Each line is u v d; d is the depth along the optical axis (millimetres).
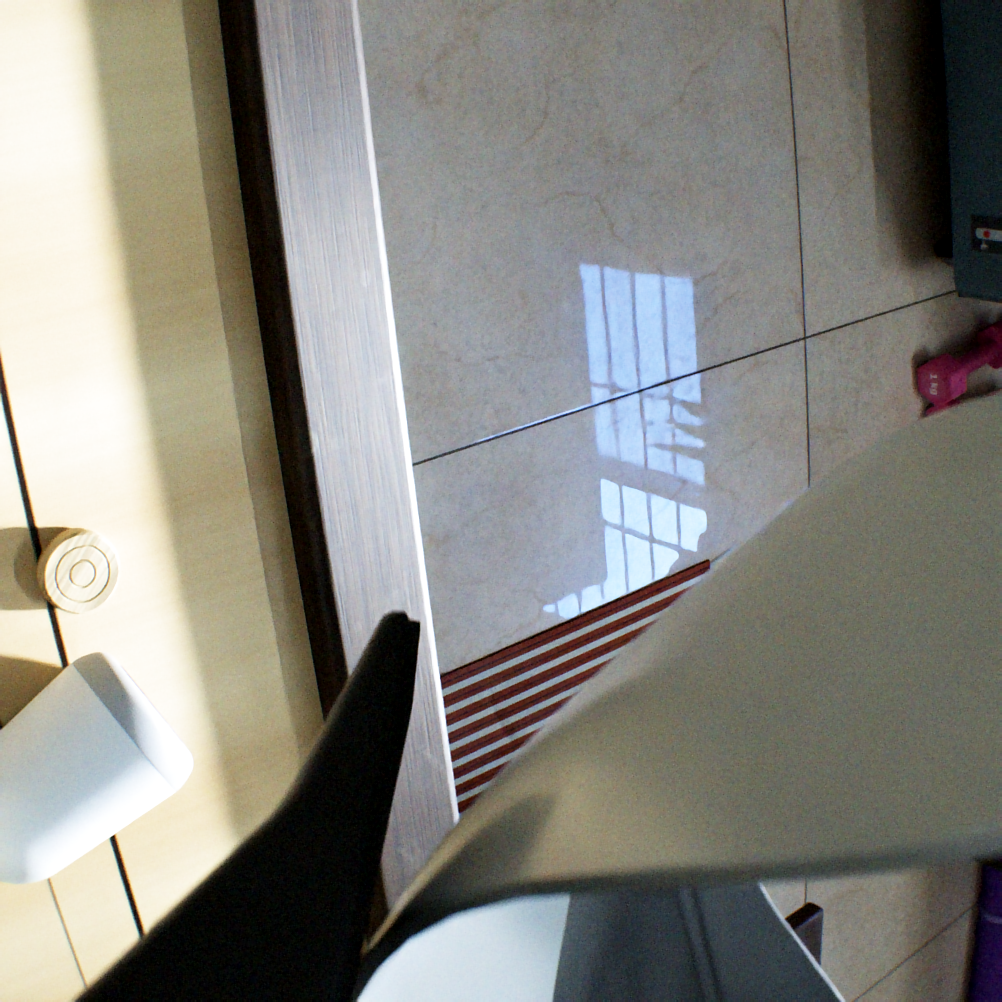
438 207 1330
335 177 486
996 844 59
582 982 103
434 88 1293
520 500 1482
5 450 452
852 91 1669
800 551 100
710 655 92
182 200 471
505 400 1438
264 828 82
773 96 1582
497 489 1459
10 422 450
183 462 496
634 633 1634
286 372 497
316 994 71
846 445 1816
